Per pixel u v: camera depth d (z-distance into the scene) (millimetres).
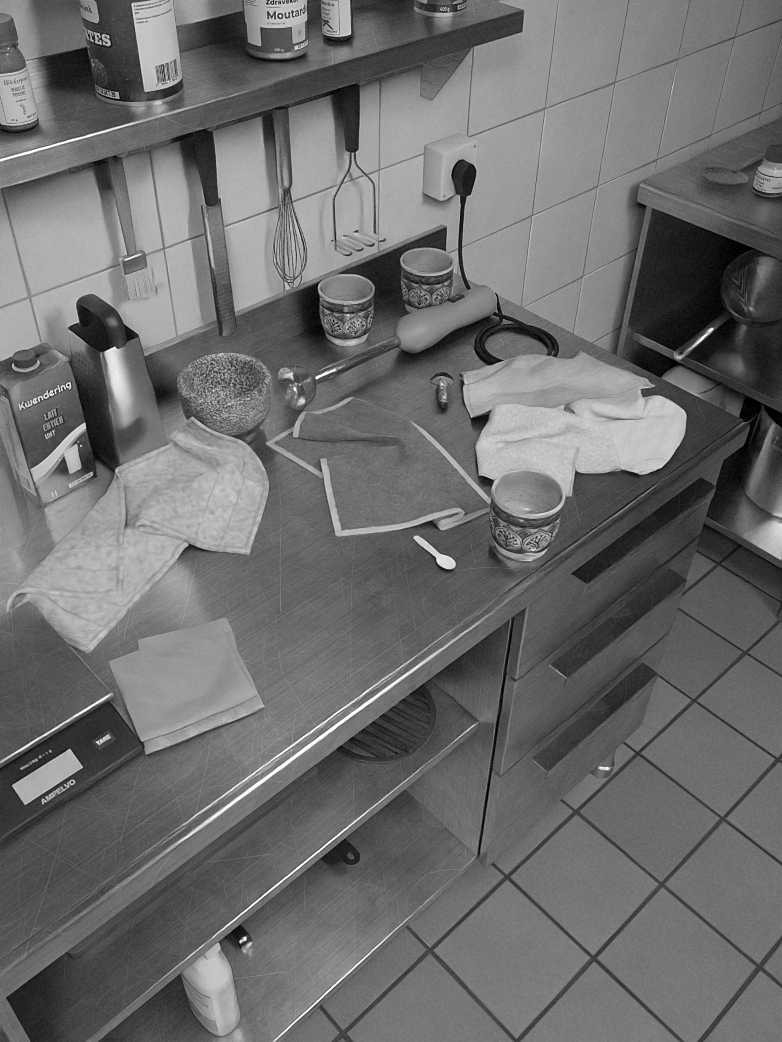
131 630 1149
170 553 1235
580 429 1400
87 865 934
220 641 1122
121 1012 1202
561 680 1527
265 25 1201
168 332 1464
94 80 1119
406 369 1558
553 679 1501
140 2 1048
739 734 2144
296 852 1357
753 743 2129
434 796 1764
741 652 2315
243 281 1514
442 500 1306
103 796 988
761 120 2373
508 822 1702
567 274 2130
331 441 1413
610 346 2426
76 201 1259
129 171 1289
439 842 1766
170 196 1350
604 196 2076
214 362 1411
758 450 2391
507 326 1649
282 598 1190
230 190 1413
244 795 993
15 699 1023
